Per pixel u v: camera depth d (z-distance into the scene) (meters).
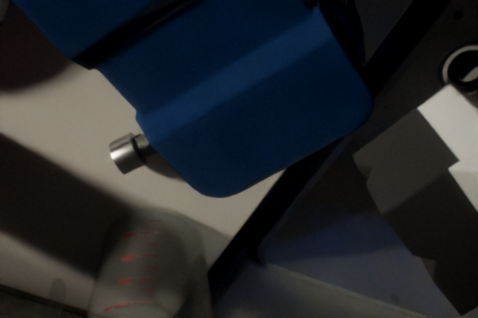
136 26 0.267
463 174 0.063
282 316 0.813
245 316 0.809
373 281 0.826
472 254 0.070
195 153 0.305
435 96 0.077
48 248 0.663
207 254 0.680
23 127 0.571
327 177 0.935
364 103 0.292
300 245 0.803
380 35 0.533
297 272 0.766
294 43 0.276
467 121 0.069
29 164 0.596
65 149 0.588
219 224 0.654
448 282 0.071
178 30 0.272
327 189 0.915
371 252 0.866
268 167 0.312
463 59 0.959
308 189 0.686
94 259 0.676
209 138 0.300
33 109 0.560
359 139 1.043
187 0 0.263
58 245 0.661
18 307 0.690
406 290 0.847
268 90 0.286
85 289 0.704
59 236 0.654
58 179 0.609
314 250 0.810
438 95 0.076
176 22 0.270
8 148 0.584
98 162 0.599
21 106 0.557
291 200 0.701
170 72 0.284
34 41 0.520
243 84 0.284
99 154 0.593
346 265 0.821
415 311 0.826
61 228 0.647
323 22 0.271
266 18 0.271
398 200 0.067
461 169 0.063
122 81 0.286
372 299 0.803
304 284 0.778
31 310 0.696
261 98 0.288
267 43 0.278
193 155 0.305
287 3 0.267
